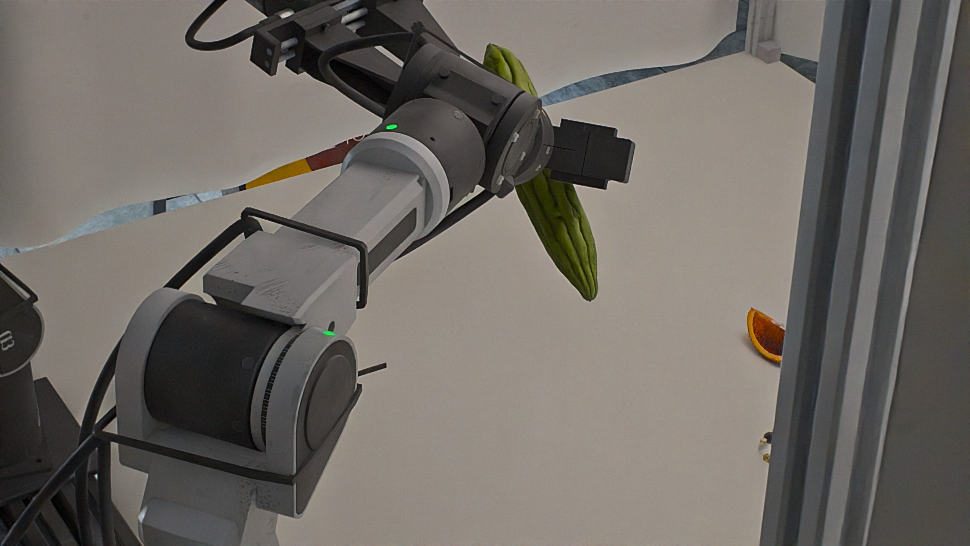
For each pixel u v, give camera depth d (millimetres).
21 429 1462
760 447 1569
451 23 1955
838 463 421
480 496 1513
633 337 1691
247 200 1867
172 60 1798
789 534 446
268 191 1881
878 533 413
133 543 1416
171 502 886
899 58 368
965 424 404
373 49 1322
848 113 387
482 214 1853
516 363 1657
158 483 889
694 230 1836
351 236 933
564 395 1621
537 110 1077
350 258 914
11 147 1736
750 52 2139
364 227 942
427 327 1699
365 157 1000
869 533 414
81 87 1764
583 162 1198
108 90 1786
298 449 860
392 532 1476
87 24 1740
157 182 1856
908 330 384
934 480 411
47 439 1504
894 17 362
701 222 1848
